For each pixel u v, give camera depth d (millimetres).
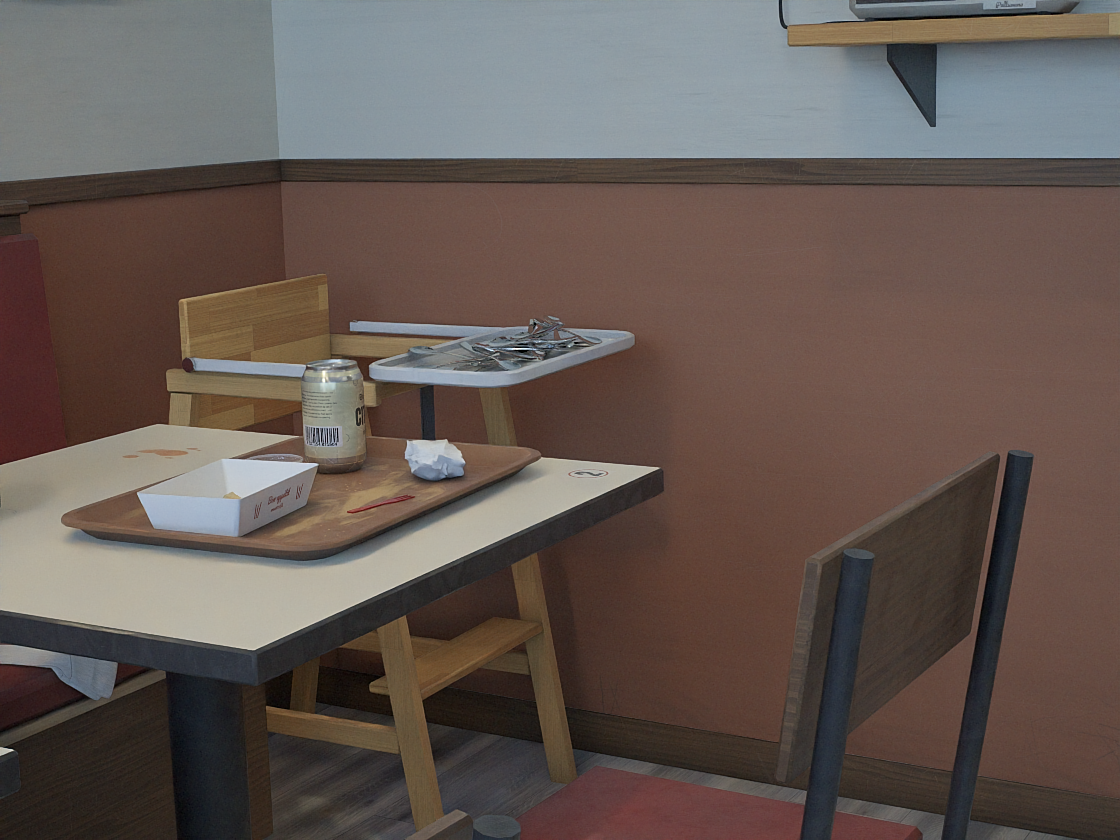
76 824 2309
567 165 3016
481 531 1702
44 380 2681
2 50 2740
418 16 3125
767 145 2849
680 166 2914
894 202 2761
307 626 1419
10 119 2763
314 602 1483
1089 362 2656
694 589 3048
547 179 3039
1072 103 2606
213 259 3185
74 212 2890
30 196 2792
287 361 3019
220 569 1592
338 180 3252
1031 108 2636
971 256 2717
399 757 3203
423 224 3191
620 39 2943
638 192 2973
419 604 1552
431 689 2723
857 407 2848
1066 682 2756
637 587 3102
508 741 3266
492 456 1982
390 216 3223
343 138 3246
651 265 2984
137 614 1462
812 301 2855
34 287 2667
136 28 2982
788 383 2899
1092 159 2594
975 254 2713
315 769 3156
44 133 2825
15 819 2217
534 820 1725
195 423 2801
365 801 3010
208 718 1828
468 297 3171
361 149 3230
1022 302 2690
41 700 2195
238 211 3234
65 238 2877
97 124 2922
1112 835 2756
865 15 2558
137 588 1538
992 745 2833
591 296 3049
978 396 2748
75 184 2871
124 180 2965
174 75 3068
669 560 3062
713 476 2994
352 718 3406
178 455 2085
